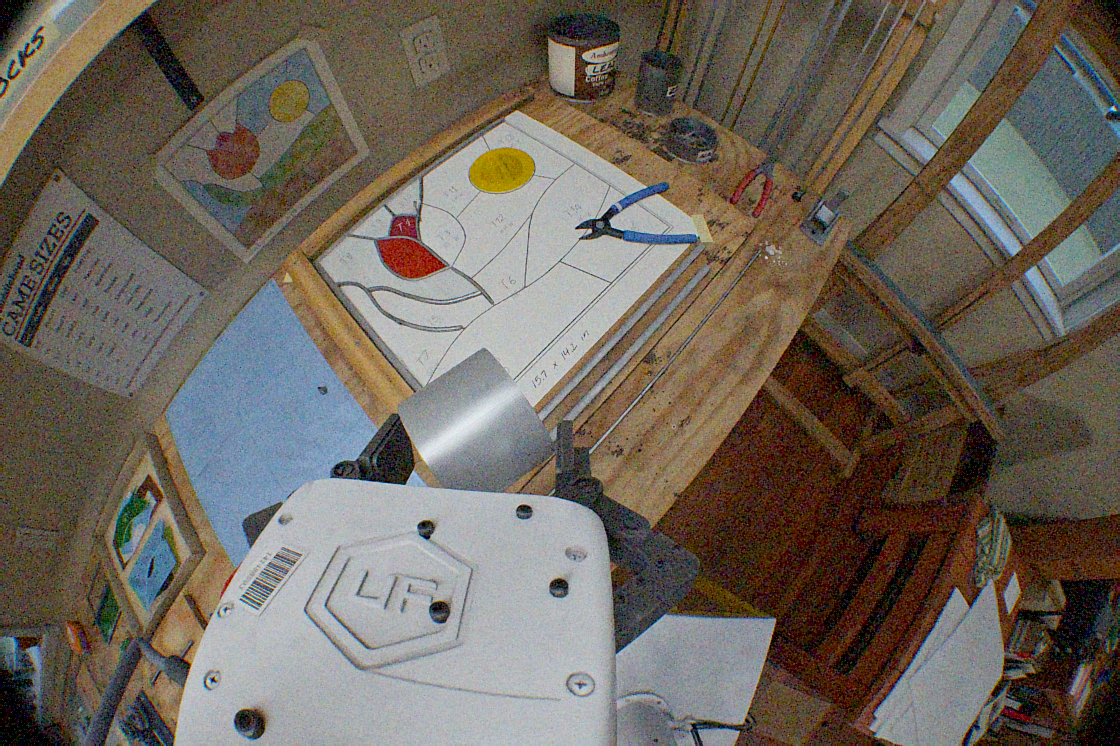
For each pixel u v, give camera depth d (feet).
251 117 1.088
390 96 1.601
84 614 0.872
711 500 4.092
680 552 0.368
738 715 1.514
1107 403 1.243
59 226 0.530
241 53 0.850
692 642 1.705
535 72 2.209
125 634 0.940
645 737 1.210
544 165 1.855
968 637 1.603
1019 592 1.691
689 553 0.365
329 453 1.443
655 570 0.346
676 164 1.954
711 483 4.155
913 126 2.313
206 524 1.294
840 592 3.624
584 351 1.533
